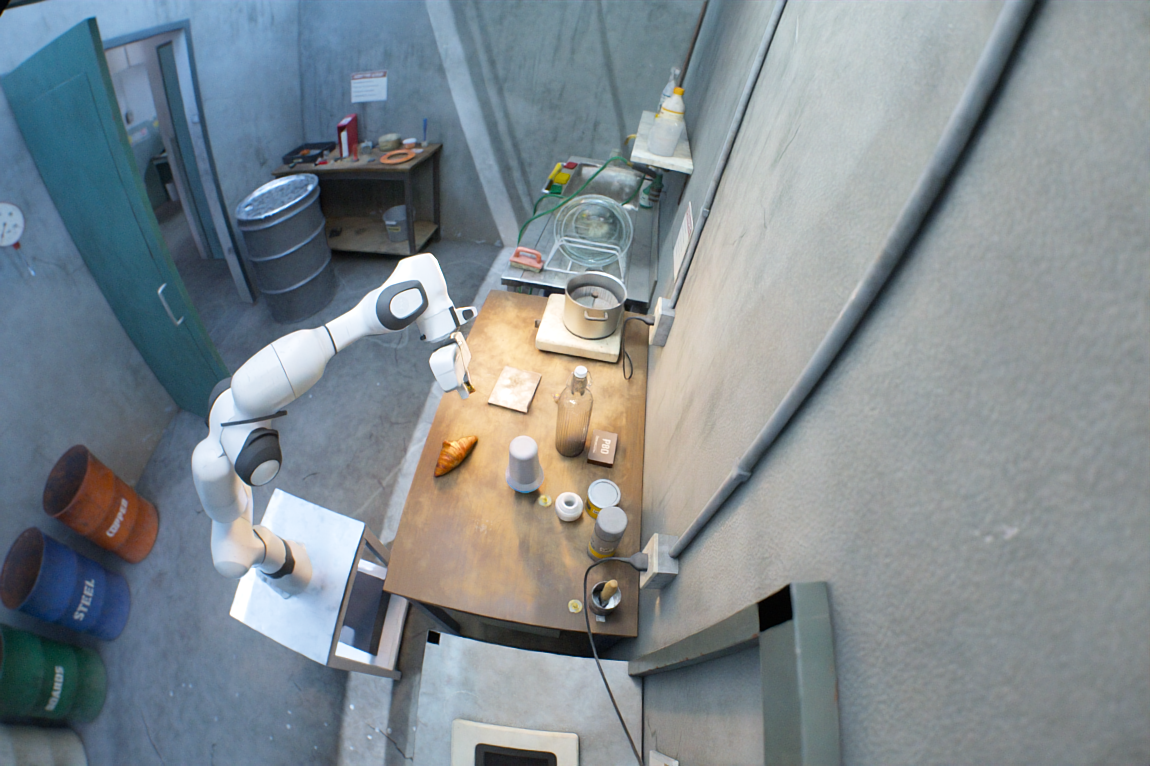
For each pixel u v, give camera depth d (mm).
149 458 1180
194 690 714
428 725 563
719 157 896
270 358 480
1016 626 127
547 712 659
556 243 1703
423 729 554
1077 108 102
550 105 2304
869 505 268
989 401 179
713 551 549
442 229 2987
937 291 228
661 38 1965
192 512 1190
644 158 1192
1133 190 84
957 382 205
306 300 2126
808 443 369
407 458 1876
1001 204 169
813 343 389
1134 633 68
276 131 1747
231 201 1578
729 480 499
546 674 712
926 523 210
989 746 108
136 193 483
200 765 518
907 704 172
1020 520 144
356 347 2187
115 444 905
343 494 1640
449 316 787
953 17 173
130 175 432
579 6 1769
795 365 419
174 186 2491
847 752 199
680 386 914
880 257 268
